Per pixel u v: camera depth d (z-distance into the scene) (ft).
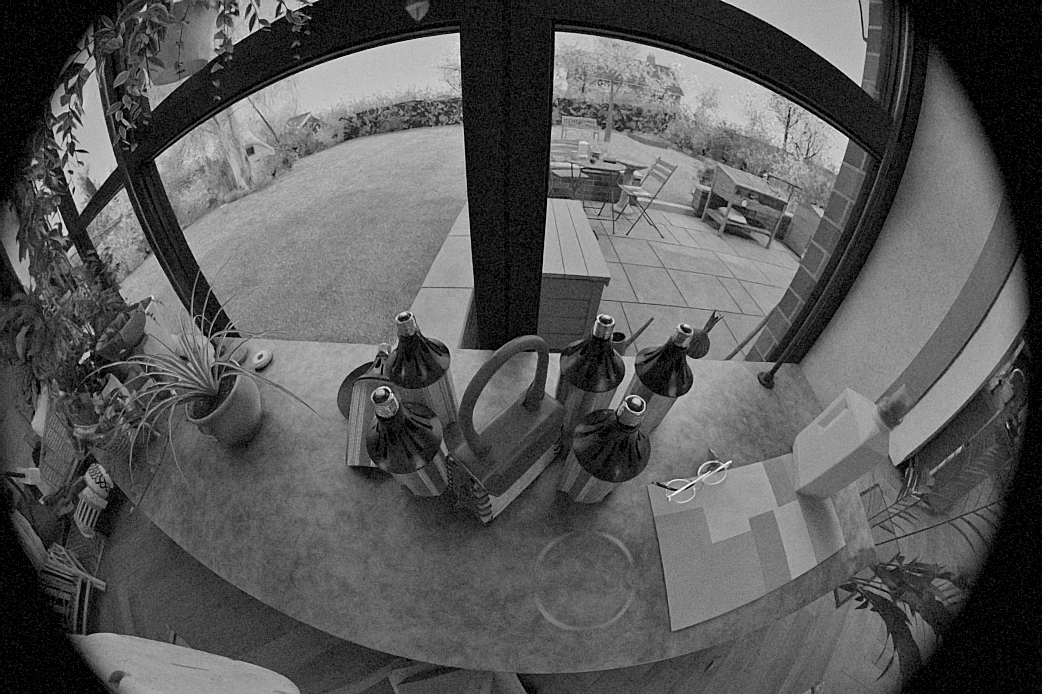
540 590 0.923
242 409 1.182
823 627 1.581
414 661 1.883
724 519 1.036
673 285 7.601
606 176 11.551
